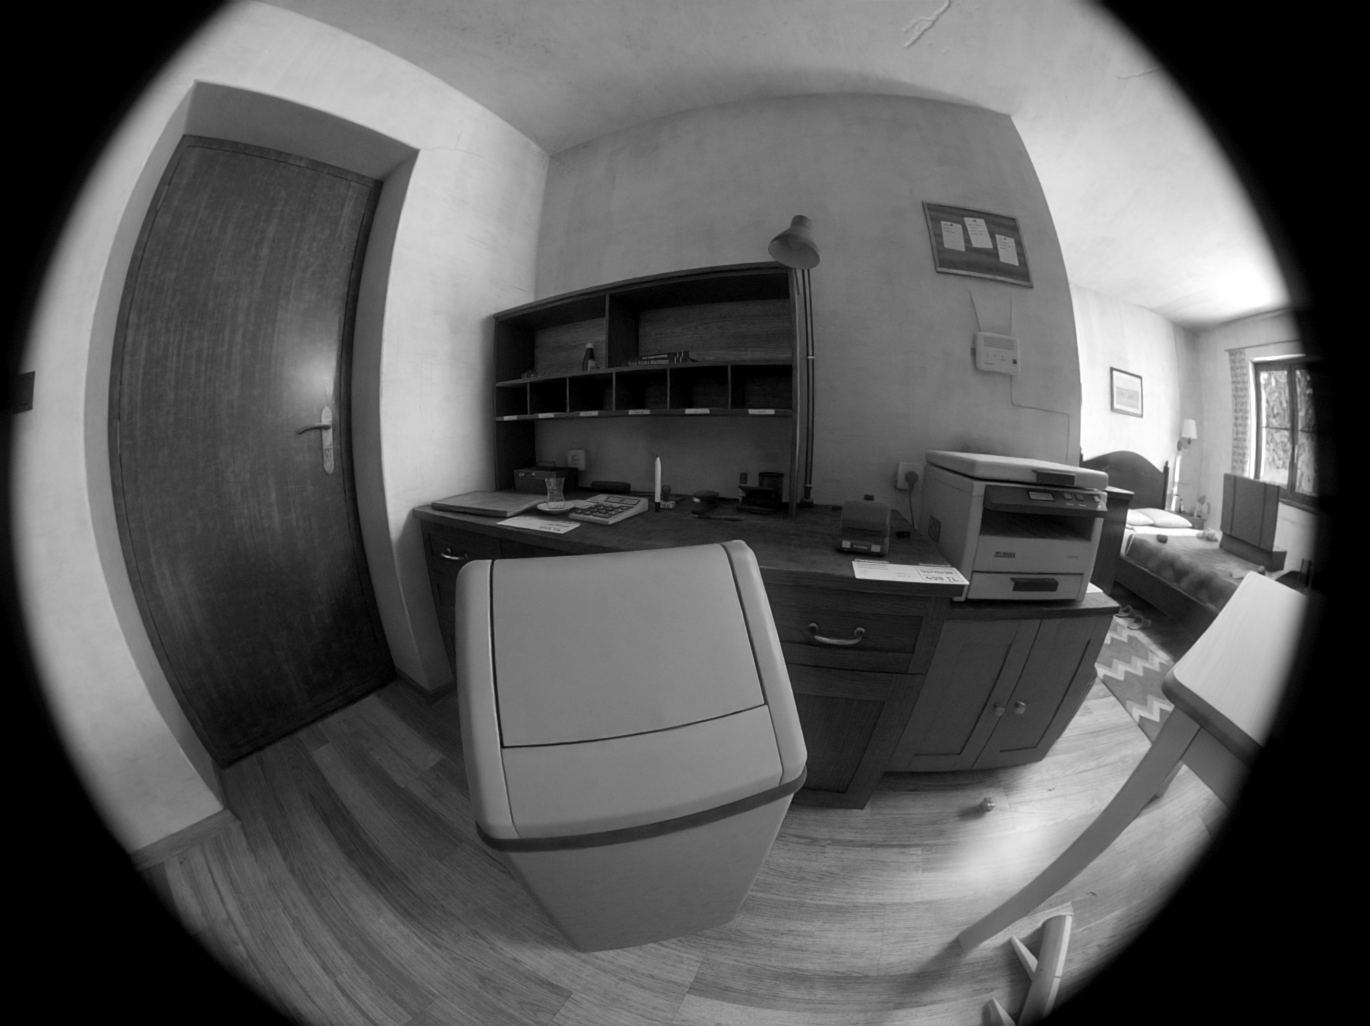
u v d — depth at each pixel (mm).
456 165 913
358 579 1047
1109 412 1498
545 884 243
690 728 305
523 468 1400
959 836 455
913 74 561
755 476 1228
